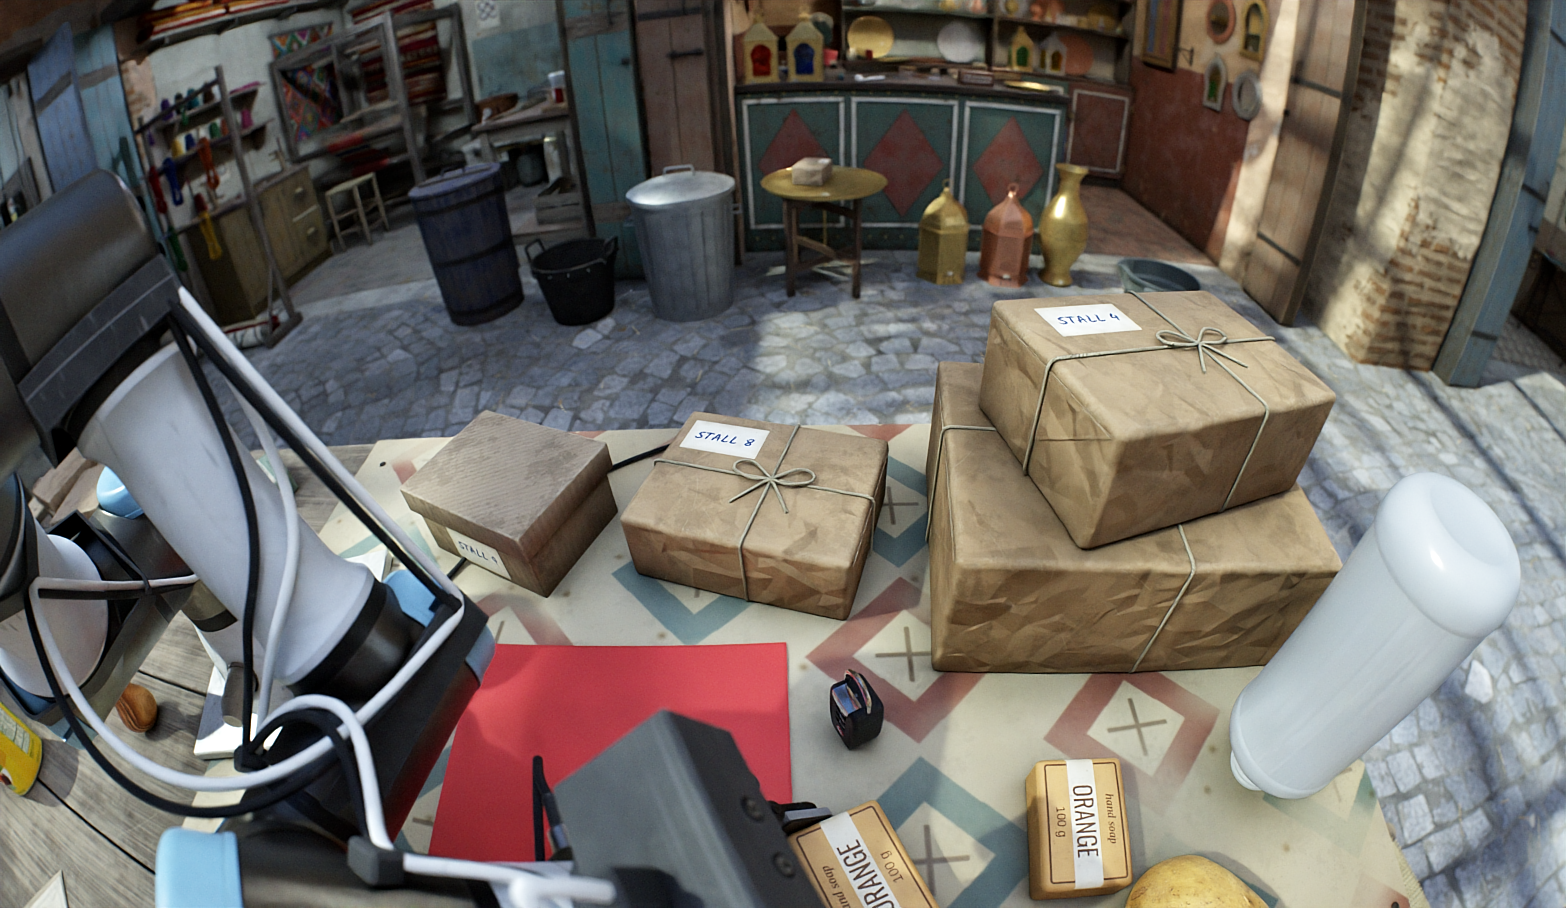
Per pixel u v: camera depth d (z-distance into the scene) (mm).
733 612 433
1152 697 362
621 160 2369
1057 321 347
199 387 145
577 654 404
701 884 121
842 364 2138
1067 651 364
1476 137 1363
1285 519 328
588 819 143
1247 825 283
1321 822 270
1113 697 366
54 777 238
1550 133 1104
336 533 493
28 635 118
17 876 144
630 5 1970
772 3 3528
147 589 215
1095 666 373
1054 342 329
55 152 1314
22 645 116
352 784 138
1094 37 3537
